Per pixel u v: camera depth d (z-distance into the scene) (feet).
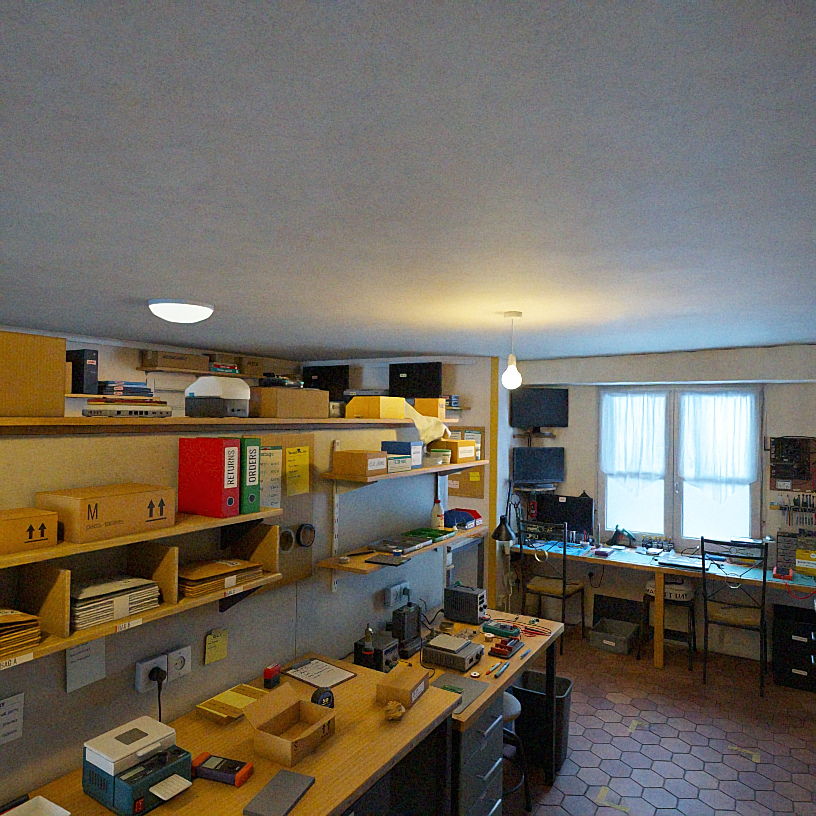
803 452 14.585
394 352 16.453
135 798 4.484
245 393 6.548
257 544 6.374
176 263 6.906
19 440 4.747
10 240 6.064
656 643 14.428
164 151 3.931
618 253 6.207
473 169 4.144
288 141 3.759
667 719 12.014
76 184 4.530
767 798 9.540
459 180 4.342
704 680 13.611
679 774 10.148
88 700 5.241
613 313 9.783
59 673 5.025
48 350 4.808
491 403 16.250
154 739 4.870
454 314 10.111
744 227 5.307
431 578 10.543
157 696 5.832
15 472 4.723
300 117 3.452
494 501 16.149
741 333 11.838
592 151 3.836
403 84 3.091
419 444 8.762
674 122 3.445
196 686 6.228
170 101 3.295
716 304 8.885
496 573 16.140
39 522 4.293
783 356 13.964
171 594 5.182
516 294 8.374
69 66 2.973
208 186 4.530
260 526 6.357
